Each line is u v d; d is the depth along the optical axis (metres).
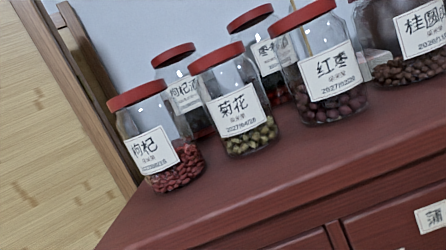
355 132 0.247
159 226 0.241
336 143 0.242
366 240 0.237
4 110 0.397
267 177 0.239
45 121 0.417
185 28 0.636
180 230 0.224
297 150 0.267
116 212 0.462
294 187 0.213
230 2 0.622
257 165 0.276
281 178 0.225
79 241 0.444
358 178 0.210
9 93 0.398
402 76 0.296
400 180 0.227
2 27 0.391
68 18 0.602
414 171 0.225
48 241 0.427
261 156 0.296
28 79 0.406
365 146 0.213
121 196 0.464
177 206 0.266
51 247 0.429
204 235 0.225
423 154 0.205
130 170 0.486
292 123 0.363
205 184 0.290
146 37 0.643
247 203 0.217
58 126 0.424
